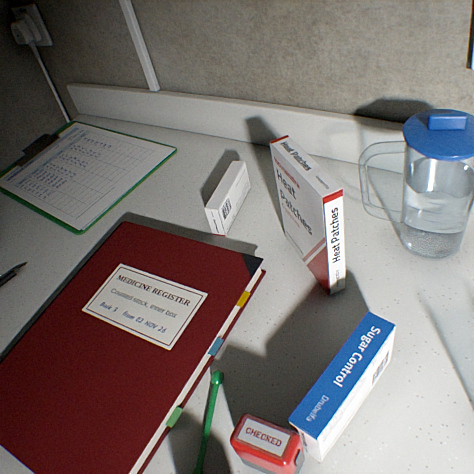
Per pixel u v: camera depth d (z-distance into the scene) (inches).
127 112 32.34
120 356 17.26
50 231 25.64
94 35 29.45
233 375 16.67
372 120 21.67
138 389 16.05
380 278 18.28
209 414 15.39
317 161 24.73
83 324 18.83
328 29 19.93
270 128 25.53
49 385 16.95
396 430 13.84
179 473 14.42
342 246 16.40
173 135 30.19
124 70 30.40
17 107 35.36
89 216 25.39
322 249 16.53
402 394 14.65
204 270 19.53
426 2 16.48
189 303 18.40
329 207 14.81
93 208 25.88
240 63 24.38
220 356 17.38
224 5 22.14
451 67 17.80
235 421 15.36
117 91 31.24
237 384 16.37
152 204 25.23
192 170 26.72
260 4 20.95
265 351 17.11
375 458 13.38
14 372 17.74
